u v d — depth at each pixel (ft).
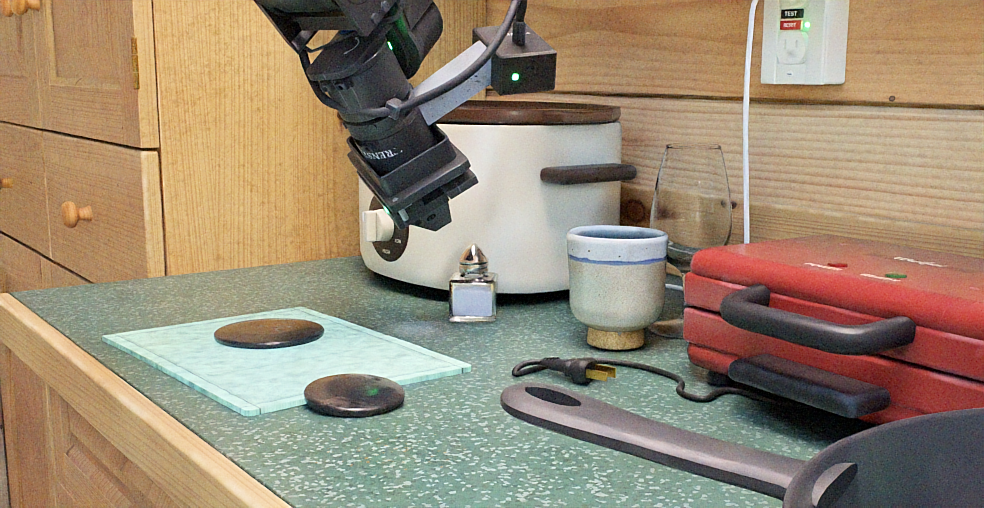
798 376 2.136
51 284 5.127
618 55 3.989
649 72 3.868
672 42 3.761
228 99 4.001
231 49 3.979
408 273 3.398
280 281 3.639
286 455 2.017
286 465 1.967
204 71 3.933
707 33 3.627
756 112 3.493
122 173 4.053
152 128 3.860
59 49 4.599
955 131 2.943
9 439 6.352
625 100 3.993
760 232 3.446
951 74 2.935
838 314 2.145
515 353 2.748
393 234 3.414
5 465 7.397
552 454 2.034
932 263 2.305
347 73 2.529
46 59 4.767
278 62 4.093
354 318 3.115
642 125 3.926
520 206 3.210
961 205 2.951
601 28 4.049
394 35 2.668
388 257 3.454
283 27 2.589
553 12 4.265
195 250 4.014
